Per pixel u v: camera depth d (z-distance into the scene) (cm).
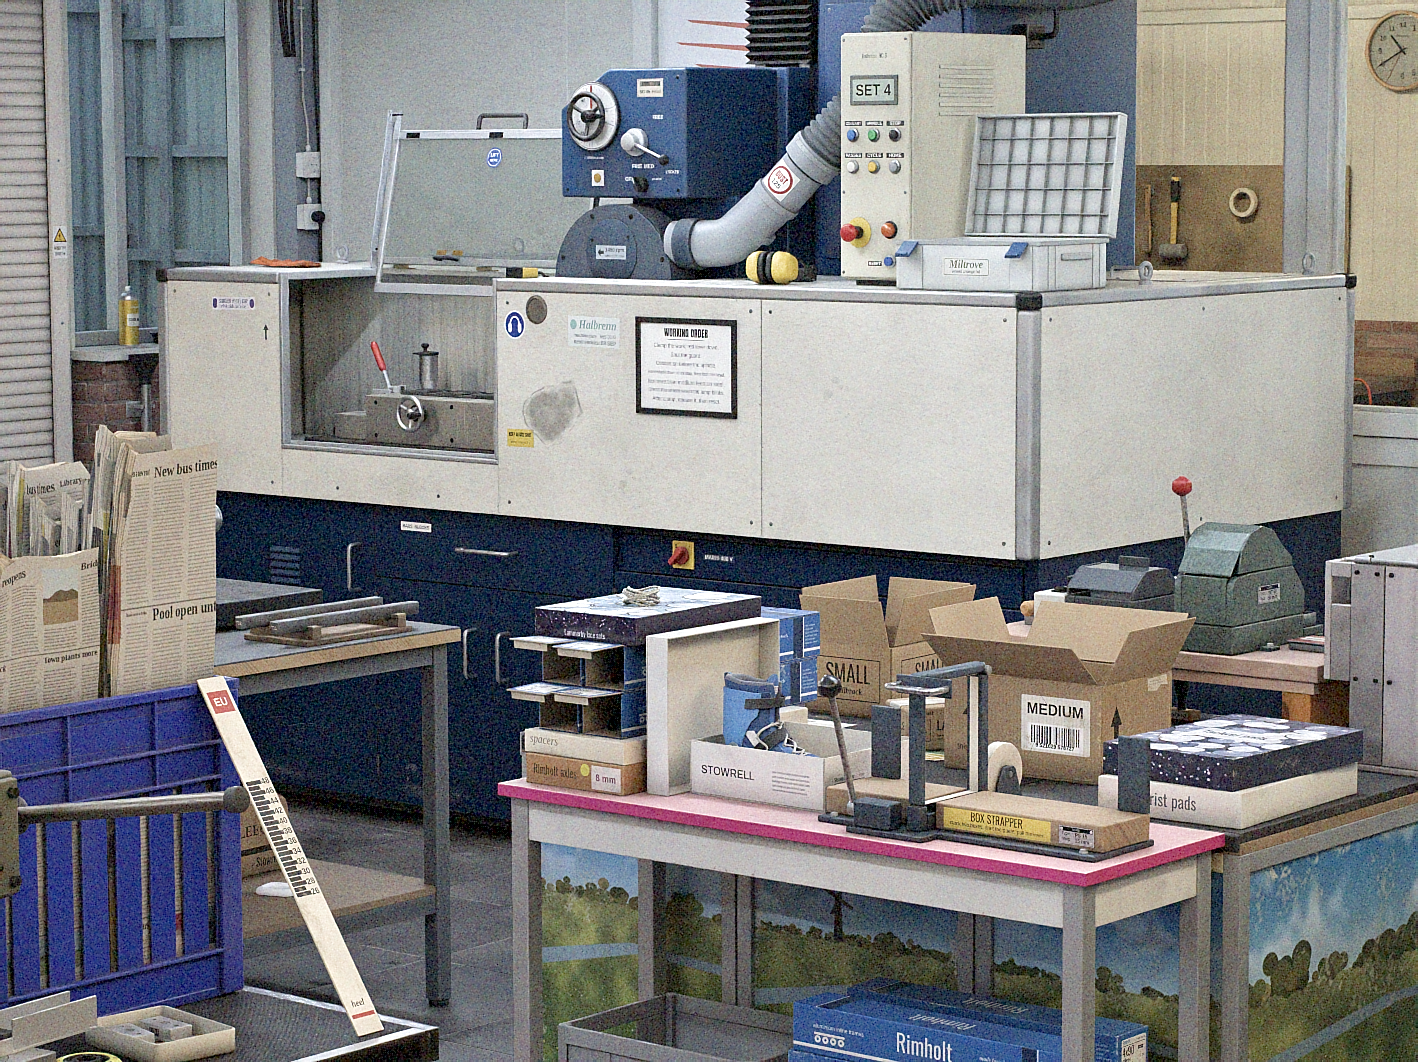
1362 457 928.6
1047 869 499.5
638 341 861.9
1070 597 618.0
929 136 833.4
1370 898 556.7
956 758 578.5
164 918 418.0
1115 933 540.0
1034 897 503.7
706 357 849.2
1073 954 499.8
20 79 1077.7
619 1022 581.1
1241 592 593.1
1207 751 532.6
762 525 843.2
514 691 561.1
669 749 560.5
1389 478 925.5
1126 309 817.9
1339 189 928.8
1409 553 579.9
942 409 806.2
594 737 559.8
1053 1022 528.6
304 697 955.1
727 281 870.7
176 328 969.6
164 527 413.6
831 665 632.8
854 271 841.5
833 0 902.7
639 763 557.5
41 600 400.8
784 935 582.2
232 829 424.2
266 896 728.7
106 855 410.4
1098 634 588.7
